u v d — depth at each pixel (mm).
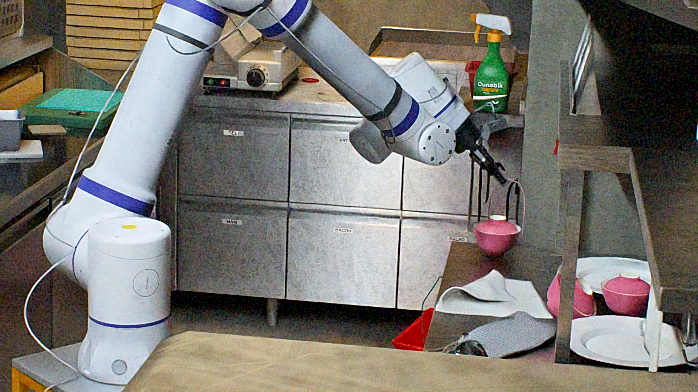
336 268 5075
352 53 2900
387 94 2967
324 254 5068
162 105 2836
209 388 162
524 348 2666
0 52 4452
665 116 2623
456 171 4926
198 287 5168
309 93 5079
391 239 5019
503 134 3417
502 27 3303
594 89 2600
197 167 5056
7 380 3621
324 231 5047
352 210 5013
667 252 1727
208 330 5175
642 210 1931
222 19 2871
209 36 2857
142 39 5329
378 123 3010
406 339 4580
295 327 5240
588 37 2863
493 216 3266
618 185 3314
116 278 2678
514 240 3232
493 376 169
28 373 2774
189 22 2832
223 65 5142
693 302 1596
